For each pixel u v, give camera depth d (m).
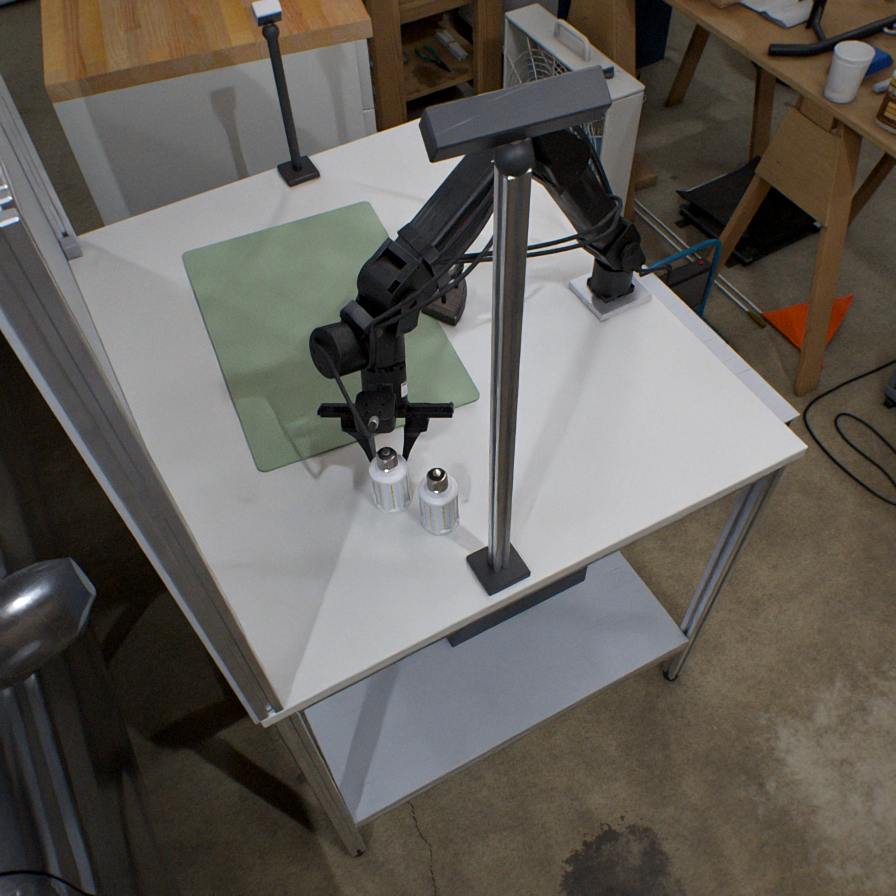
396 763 1.556
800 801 1.701
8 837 0.862
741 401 1.222
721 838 1.668
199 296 1.394
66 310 0.471
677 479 1.150
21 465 1.623
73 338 0.486
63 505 2.198
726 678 1.855
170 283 1.421
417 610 1.054
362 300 1.024
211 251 1.457
